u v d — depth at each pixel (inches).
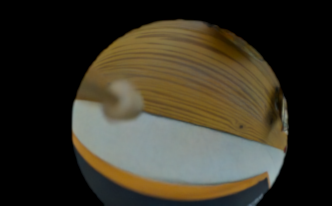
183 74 4.15
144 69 3.91
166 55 3.54
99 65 2.89
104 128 3.20
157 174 2.49
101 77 3.62
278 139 6.94
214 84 4.37
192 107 5.13
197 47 3.22
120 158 2.44
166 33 2.60
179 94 4.74
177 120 5.79
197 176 2.78
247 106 4.89
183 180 2.54
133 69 3.83
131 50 3.05
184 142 4.18
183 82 4.39
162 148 3.50
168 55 3.54
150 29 2.15
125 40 2.30
